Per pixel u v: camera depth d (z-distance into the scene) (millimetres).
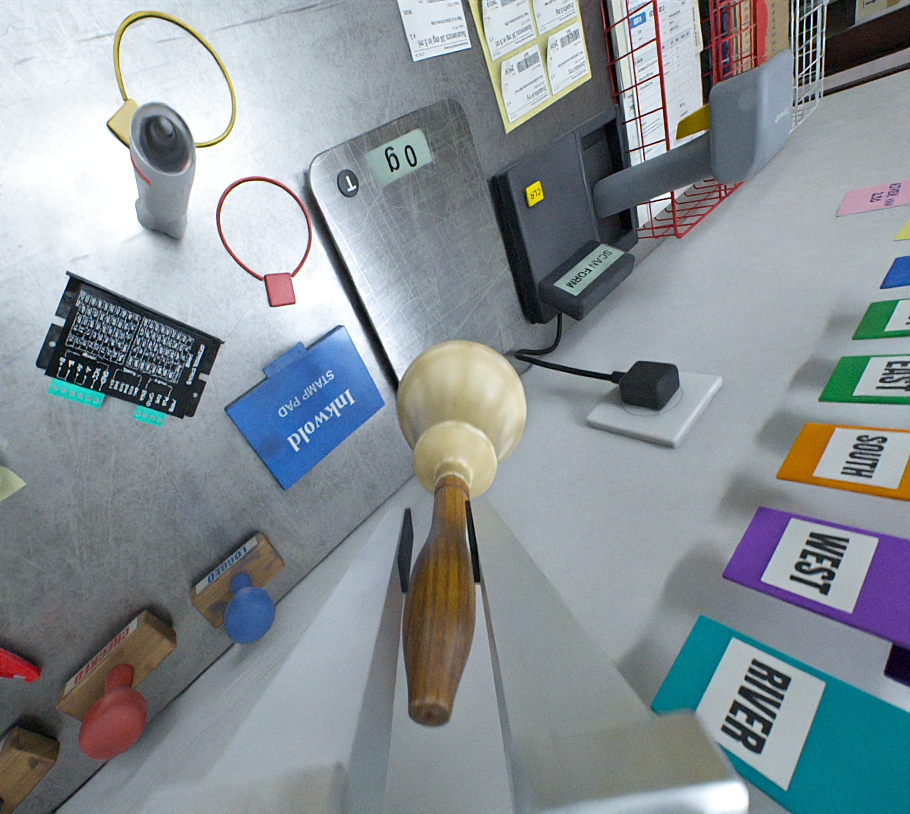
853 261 406
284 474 331
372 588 105
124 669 275
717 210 662
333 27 313
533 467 366
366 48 330
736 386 339
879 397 222
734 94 340
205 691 322
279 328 324
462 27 375
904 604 148
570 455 358
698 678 162
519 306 452
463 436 196
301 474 339
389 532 135
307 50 305
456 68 380
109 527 280
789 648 193
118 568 286
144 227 264
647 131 549
